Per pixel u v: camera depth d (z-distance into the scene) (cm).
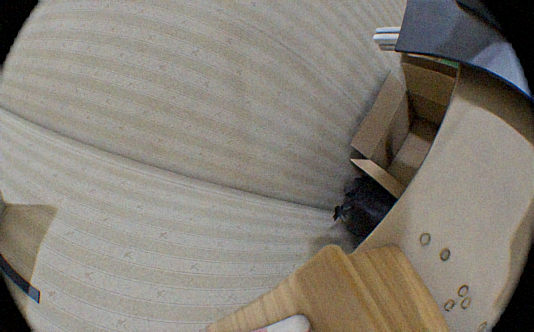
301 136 58.0
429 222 11.1
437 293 7.3
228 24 33.4
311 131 58.1
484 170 6.3
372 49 46.5
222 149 51.9
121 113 35.9
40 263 7.2
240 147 53.4
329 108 55.3
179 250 30.1
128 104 35.6
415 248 11.6
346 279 5.6
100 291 13.7
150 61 32.2
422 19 9.3
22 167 11.3
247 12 32.7
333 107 55.6
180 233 33.8
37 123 20.6
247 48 38.5
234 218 47.7
